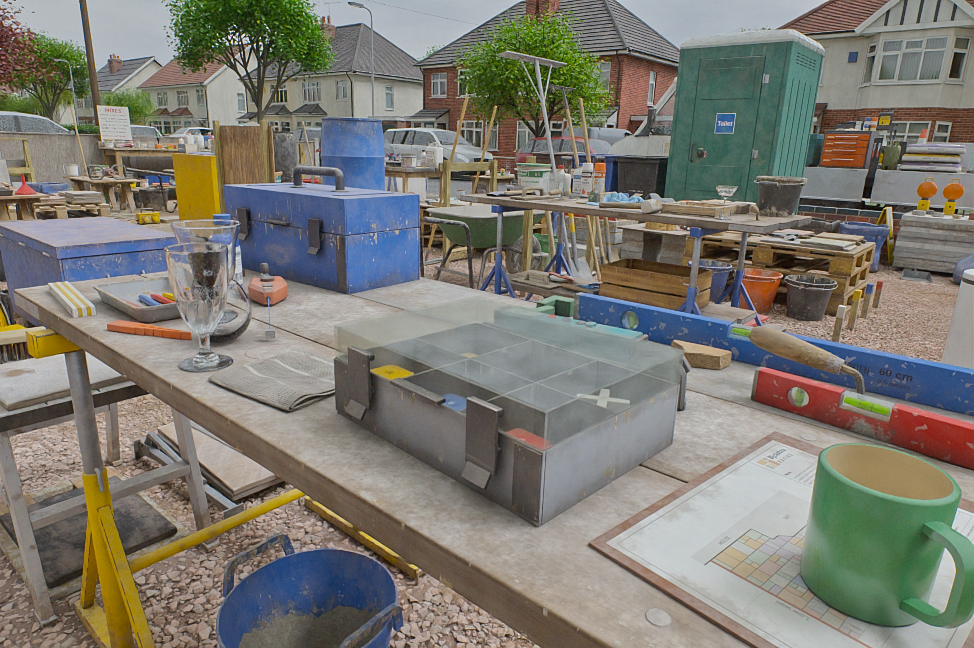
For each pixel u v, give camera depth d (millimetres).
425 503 534
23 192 4437
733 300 3463
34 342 1052
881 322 4275
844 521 403
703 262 4876
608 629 401
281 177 11978
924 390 779
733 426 704
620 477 587
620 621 408
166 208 8844
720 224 2795
